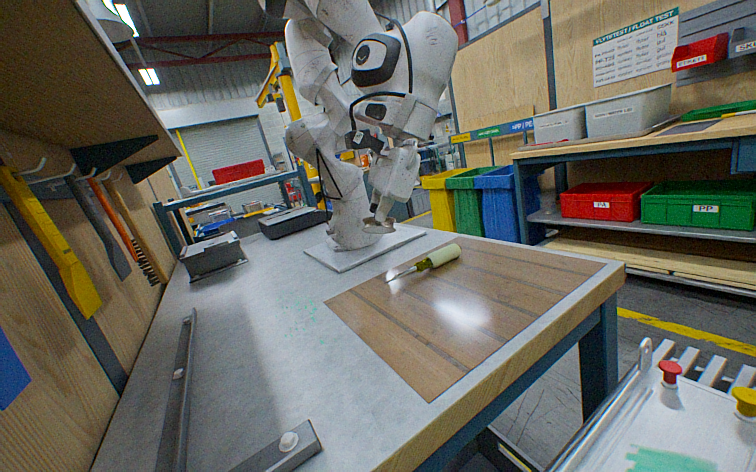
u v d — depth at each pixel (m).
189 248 1.110
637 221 1.719
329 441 0.305
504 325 0.406
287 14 0.695
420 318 0.470
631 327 1.500
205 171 9.851
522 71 2.444
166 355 0.557
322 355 0.443
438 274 0.598
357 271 0.720
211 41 9.023
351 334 0.476
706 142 1.287
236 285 0.840
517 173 2.093
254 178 1.600
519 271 0.533
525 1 4.777
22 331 0.348
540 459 1.040
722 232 1.396
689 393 0.350
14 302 0.354
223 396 0.410
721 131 1.215
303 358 0.447
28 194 0.355
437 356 0.381
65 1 0.234
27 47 0.278
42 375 0.352
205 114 9.289
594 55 2.005
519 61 2.437
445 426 0.311
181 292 0.902
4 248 0.372
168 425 0.377
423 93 0.444
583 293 0.432
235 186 1.506
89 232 0.626
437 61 0.432
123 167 1.137
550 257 0.553
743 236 1.324
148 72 7.626
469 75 2.875
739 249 1.596
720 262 1.534
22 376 0.246
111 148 0.724
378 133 4.538
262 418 0.356
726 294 1.554
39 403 0.332
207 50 9.616
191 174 9.666
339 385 0.376
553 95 2.307
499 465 0.865
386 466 0.277
